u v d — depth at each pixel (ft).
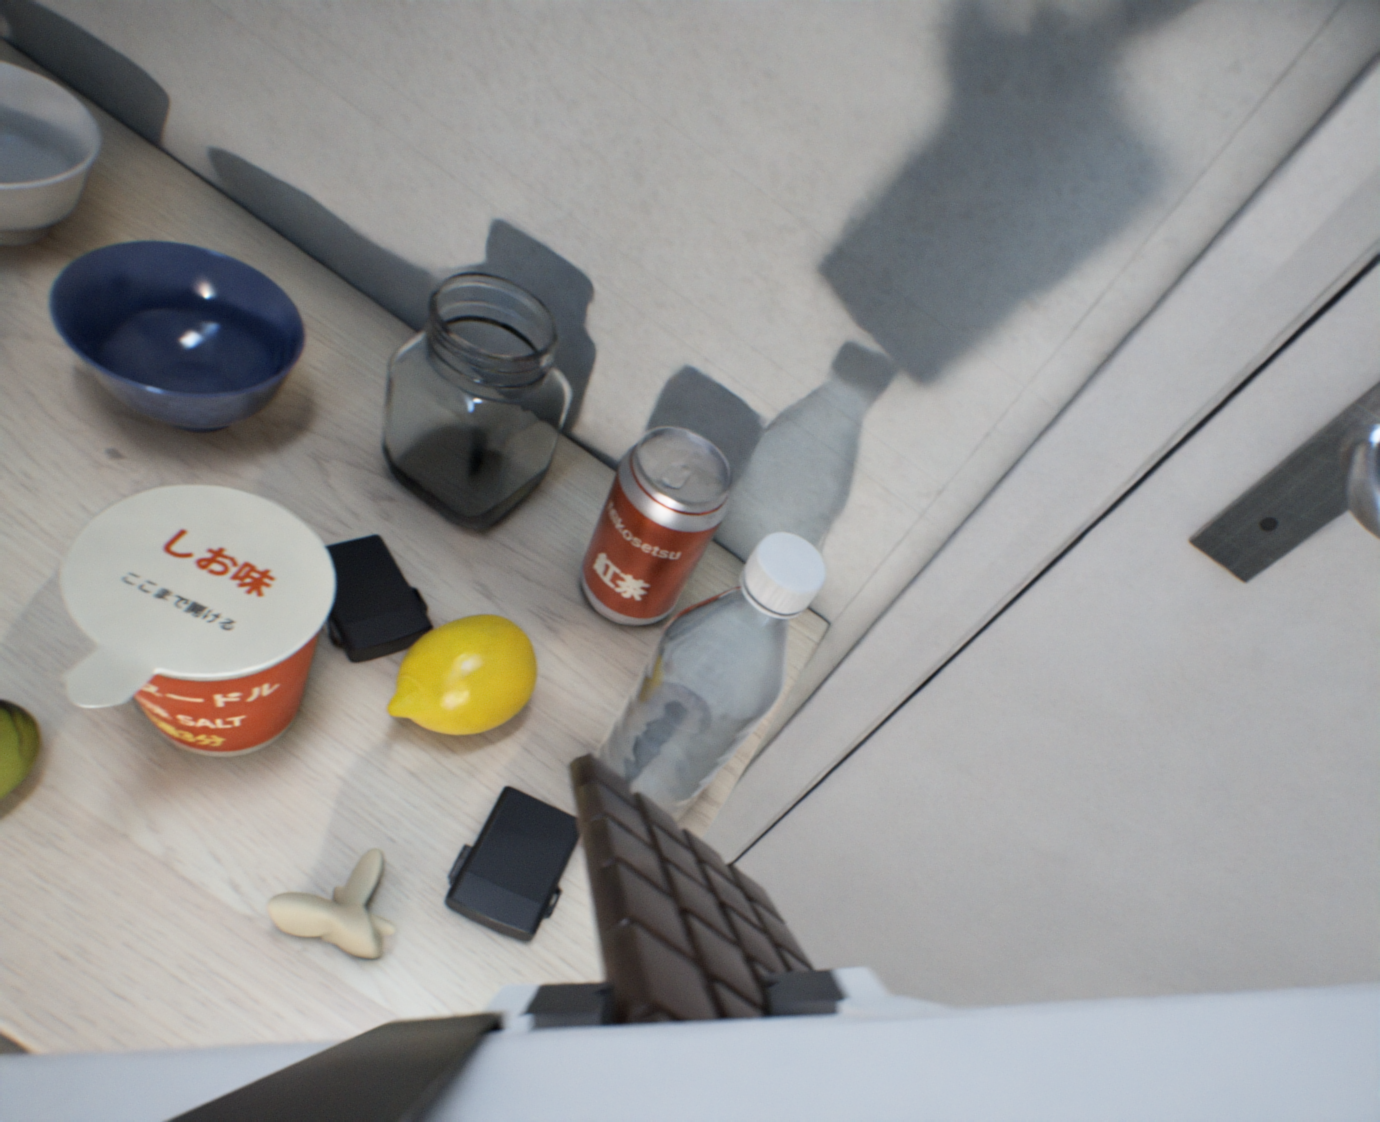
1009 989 2.939
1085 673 1.925
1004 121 1.293
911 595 1.918
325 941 1.371
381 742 1.555
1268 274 1.244
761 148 1.463
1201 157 1.223
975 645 2.004
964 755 2.265
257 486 1.695
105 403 1.650
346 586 1.614
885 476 1.796
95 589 1.143
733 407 1.838
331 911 1.318
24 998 1.190
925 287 1.505
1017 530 1.698
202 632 1.171
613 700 1.786
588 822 0.623
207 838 1.373
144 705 1.298
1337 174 1.138
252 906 1.353
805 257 1.558
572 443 2.073
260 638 1.199
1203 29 1.131
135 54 1.865
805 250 1.549
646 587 1.740
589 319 1.839
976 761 2.261
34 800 1.304
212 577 1.212
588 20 1.440
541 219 1.727
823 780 2.597
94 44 1.892
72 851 1.292
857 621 2.100
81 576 1.144
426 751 1.581
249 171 1.951
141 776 1.376
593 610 1.871
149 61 1.862
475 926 1.472
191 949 1.294
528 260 1.804
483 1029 0.194
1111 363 1.420
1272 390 1.390
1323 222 1.178
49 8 1.875
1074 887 2.435
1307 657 1.674
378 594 1.631
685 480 1.595
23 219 1.631
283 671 1.257
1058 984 2.795
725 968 0.511
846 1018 0.236
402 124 1.713
